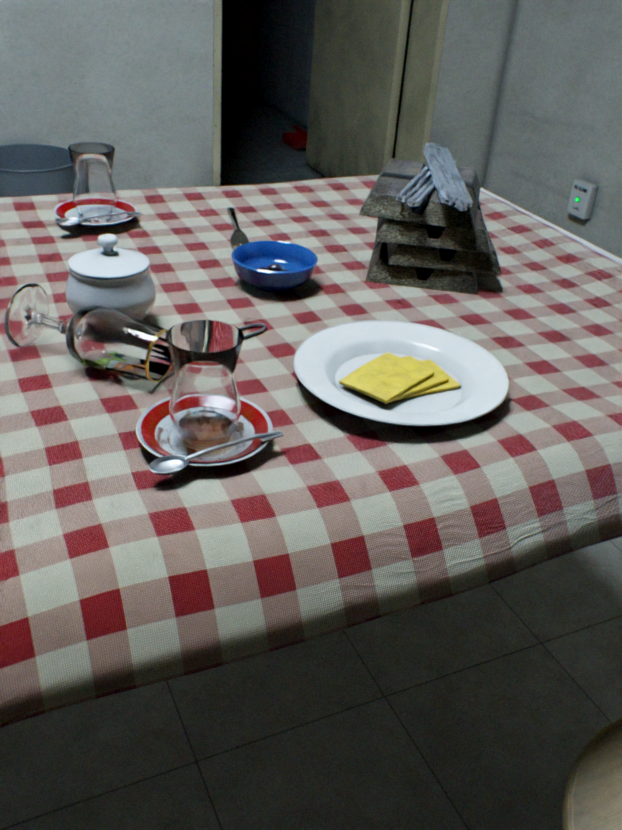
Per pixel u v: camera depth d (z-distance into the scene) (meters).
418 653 1.464
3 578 0.517
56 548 0.540
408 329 0.836
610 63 2.733
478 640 1.500
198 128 2.830
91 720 1.300
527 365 0.829
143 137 2.768
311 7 4.594
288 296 0.936
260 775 1.238
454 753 1.294
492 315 0.929
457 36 3.062
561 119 2.979
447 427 0.712
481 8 3.046
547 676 1.440
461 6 3.009
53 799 1.184
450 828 1.188
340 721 1.330
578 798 0.743
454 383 0.768
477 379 0.762
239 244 1.062
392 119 3.353
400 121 3.350
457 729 1.333
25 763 1.229
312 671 1.413
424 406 0.736
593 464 0.683
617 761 0.779
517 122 3.197
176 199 1.191
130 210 1.110
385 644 1.476
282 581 0.567
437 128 3.225
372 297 0.950
